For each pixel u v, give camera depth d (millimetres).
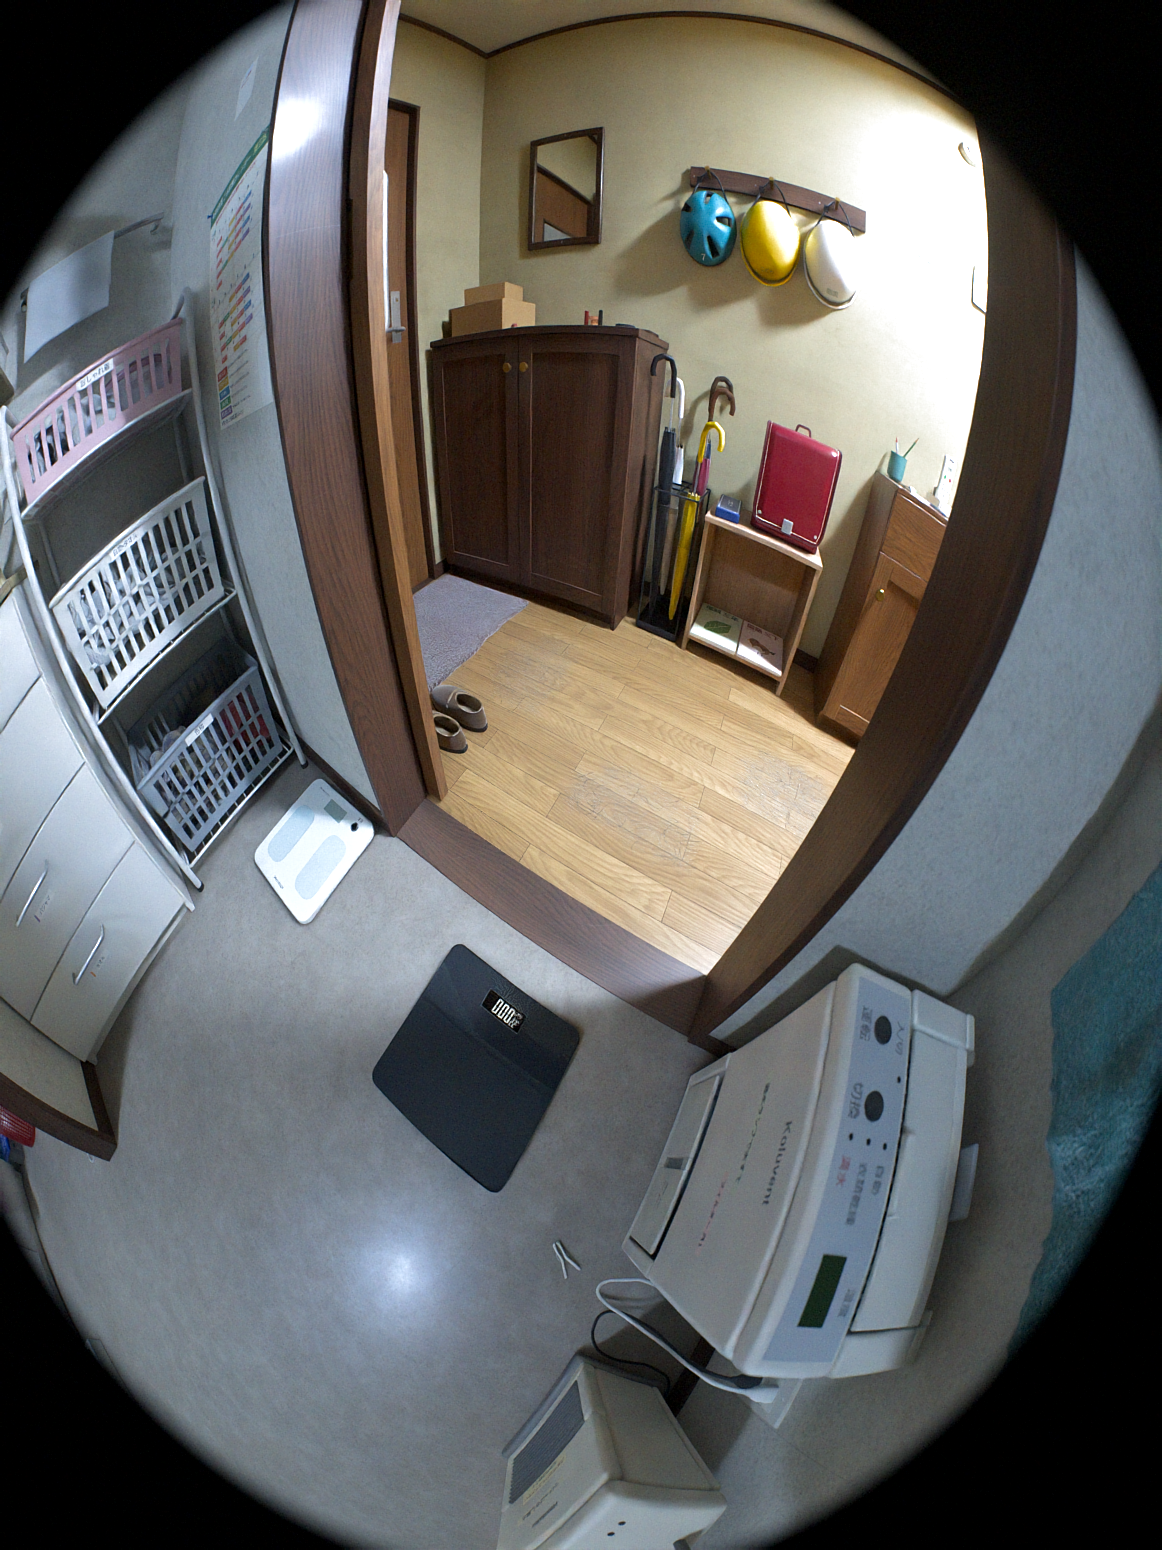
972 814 191
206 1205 318
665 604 1661
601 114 512
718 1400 154
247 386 364
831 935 343
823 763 1117
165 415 434
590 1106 590
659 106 420
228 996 617
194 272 243
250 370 342
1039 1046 99
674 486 1304
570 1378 254
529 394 1118
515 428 1217
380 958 736
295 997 655
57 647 279
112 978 448
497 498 1427
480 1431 171
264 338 295
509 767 1069
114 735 620
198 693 851
